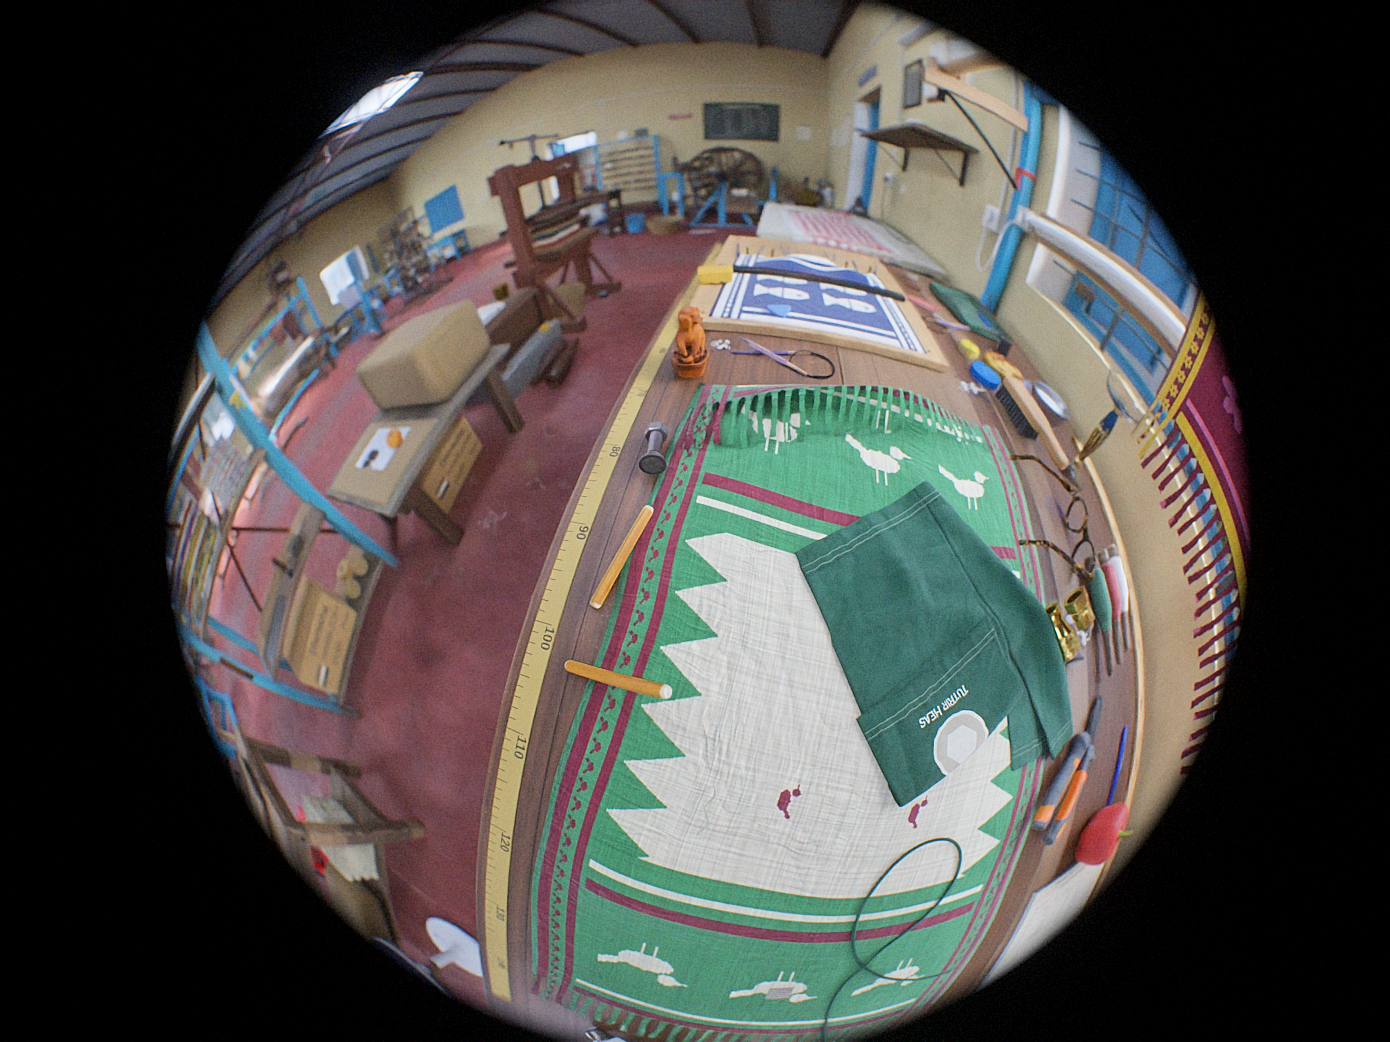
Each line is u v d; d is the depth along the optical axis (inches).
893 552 11.33
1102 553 10.00
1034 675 8.32
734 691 9.59
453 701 35.11
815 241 37.87
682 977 3.56
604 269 87.21
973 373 17.88
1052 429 15.91
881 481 13.37
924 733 8.18
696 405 15.68
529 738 8.63
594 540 12.35
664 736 8.88
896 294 22.00
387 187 105.44
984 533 11.96
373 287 139.87
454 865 20.67
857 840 6.67
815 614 10.74
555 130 115.96
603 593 10.92
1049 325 18.38
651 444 13.59
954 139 15.87
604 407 62.69
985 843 5.34
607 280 92.41
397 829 17.98
